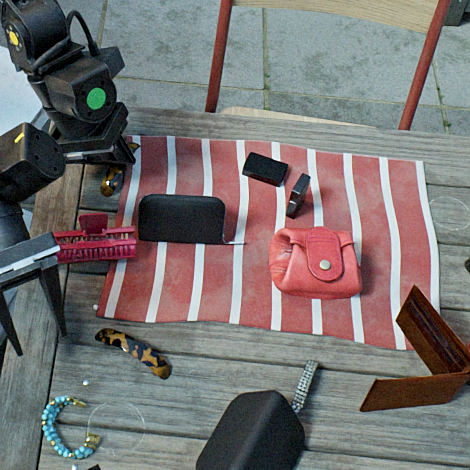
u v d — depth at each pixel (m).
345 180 1.333
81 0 2.723
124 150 1.303
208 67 2.546
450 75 2.553
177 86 2.493
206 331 1.162
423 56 1.678
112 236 1.257
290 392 1.110
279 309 1.184
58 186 1.313
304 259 1.177
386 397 1.069
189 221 1.223
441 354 1.096
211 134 1.388
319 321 1.173
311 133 1.396
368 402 1.075
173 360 1.134
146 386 1.109
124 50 2.582
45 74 1.157
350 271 1.172
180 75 2.522
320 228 1.199
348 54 2.599
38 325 1.161
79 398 1.097
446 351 1.085
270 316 1.176
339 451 1.066
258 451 1.003
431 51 1.666
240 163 1.349
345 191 1.319
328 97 2.489
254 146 1.370
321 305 1.190
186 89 2.486
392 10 1.652
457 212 1.302
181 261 1.230
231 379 1.119
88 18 2.670
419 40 2.648
